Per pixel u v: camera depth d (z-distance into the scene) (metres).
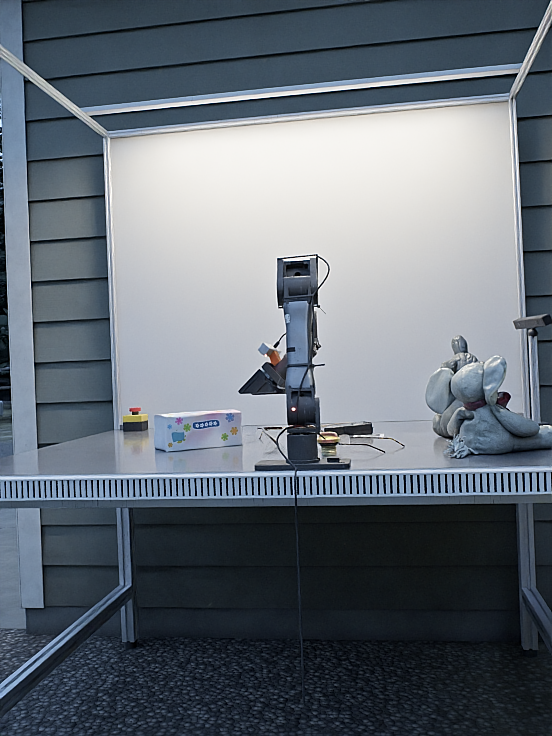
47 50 2.683
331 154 2.455
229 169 2.511
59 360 2.667
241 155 2.504
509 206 2.363
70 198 2.672
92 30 2.649
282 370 1.783
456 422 1.566
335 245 2.453
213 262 2.520
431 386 1.592
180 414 1.826
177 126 2.521
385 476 1.333
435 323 2.400
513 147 2.341
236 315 2.507
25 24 2.693
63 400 2.665
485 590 2.445
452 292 2.392
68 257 2.668
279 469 1.406
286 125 2.480
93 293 2.654
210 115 2.590
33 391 2.674
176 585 2.606
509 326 2.363
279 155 2.483
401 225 2.418
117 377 2.556
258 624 2.563
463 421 1.564
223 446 1.860
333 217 2.454
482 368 1.506
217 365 2.518
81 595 2.656
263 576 2.561
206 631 2.591
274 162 2.486
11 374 2.688
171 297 2.544
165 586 2.612
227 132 2.512
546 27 1.841
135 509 2.627
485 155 2.375
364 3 2.512
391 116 2.423
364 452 1.625
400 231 2.419
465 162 2.385
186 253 2.535
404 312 2.416
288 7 2.542
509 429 1.486
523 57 2.426
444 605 2.461
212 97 2.293
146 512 2.620
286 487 1.361
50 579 2.679
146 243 2.559
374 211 2.432
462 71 2.171
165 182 2.548
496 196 2.369
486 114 2.374
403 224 2.417
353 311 2.443
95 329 2.654
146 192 2.559
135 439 2.160
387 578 2.497
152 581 2.620
